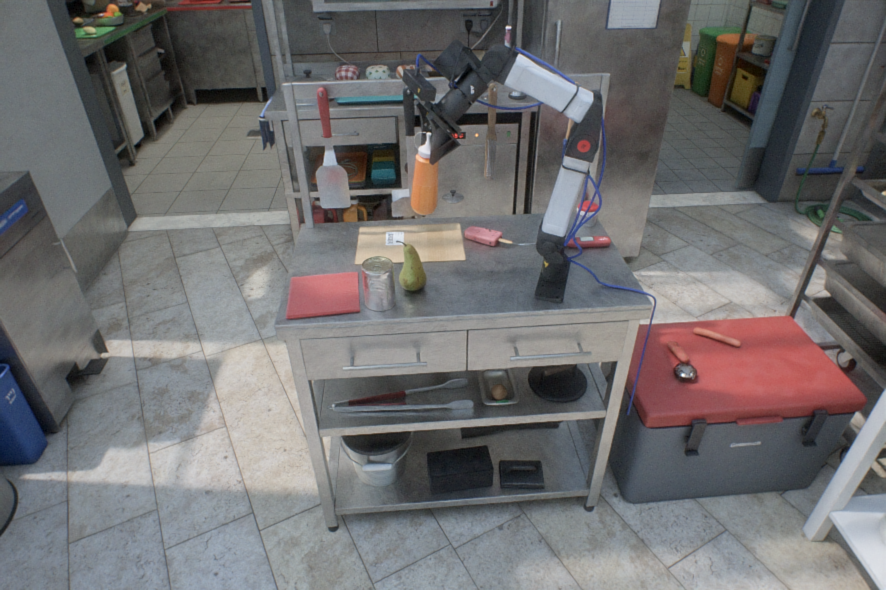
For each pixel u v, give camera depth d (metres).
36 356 2.031
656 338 1.933
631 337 1.465
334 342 1.368
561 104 1.201
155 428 2.196
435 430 2.025
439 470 1.778
